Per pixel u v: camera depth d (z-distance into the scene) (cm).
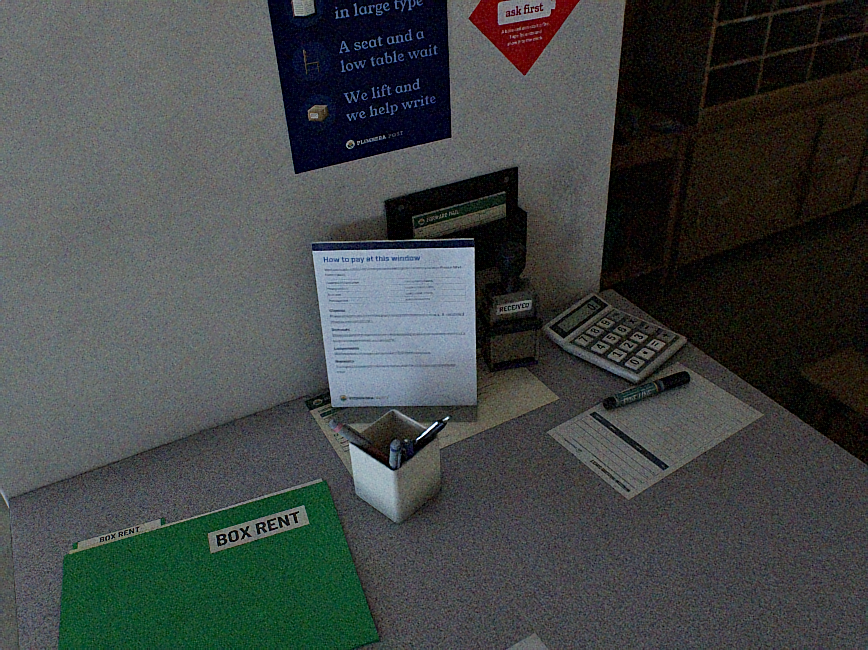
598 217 115.1
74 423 90.2
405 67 88.1
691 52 291.7
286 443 96.6
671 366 106.0
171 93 77.4
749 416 96.7
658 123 289.1
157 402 94.2
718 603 74.5
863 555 78.4
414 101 90.8
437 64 89.9
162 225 83.6
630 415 97.9
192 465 94.0
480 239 102.2
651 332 109.6
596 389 102.7
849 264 337.7
